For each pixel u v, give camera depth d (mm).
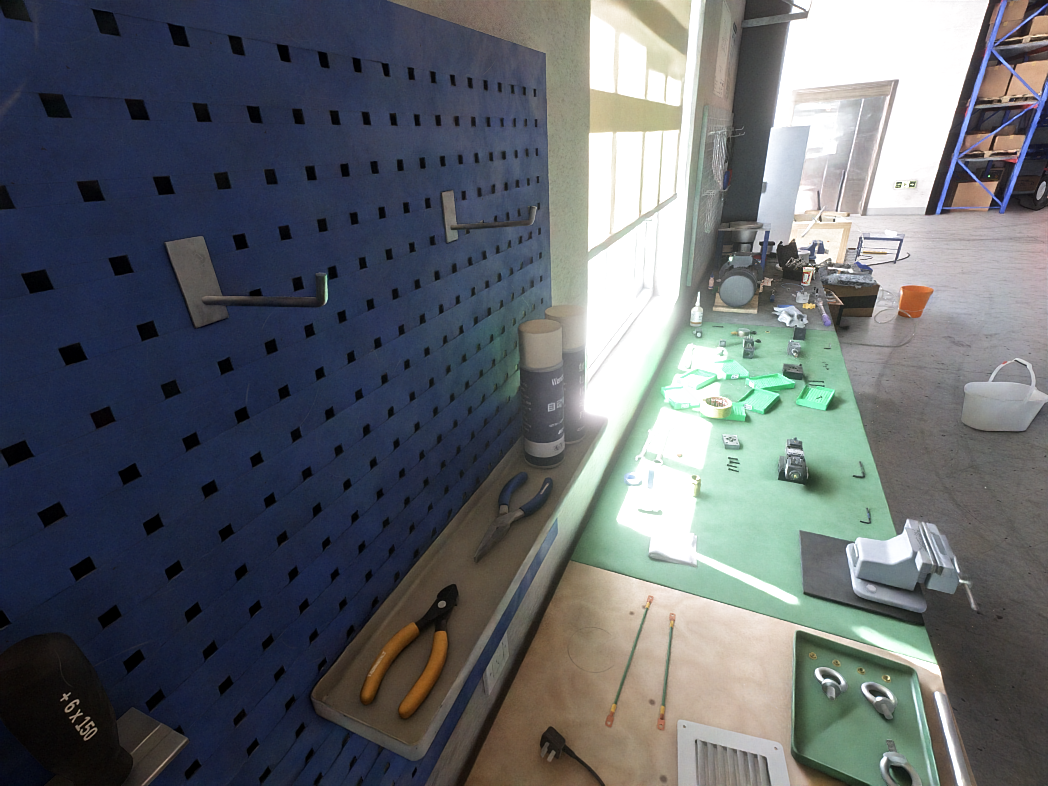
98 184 273
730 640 1072
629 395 1823
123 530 306
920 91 9888
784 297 3214
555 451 793
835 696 951
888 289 6130
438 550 648
